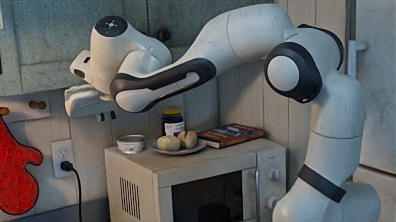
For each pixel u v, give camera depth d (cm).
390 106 212.1
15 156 226.8
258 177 240.8
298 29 161.6
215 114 282.2
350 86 155.9
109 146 258.1
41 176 245.5
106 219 262.1
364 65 215.9
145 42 173.9
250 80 264.2
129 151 243.3
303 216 163.4
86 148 252.9
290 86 152.4
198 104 276.4
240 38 158.9
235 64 164.8
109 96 187.7
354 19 226.0
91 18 209.1
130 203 242.5
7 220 242.0
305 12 236.0
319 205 163.5
